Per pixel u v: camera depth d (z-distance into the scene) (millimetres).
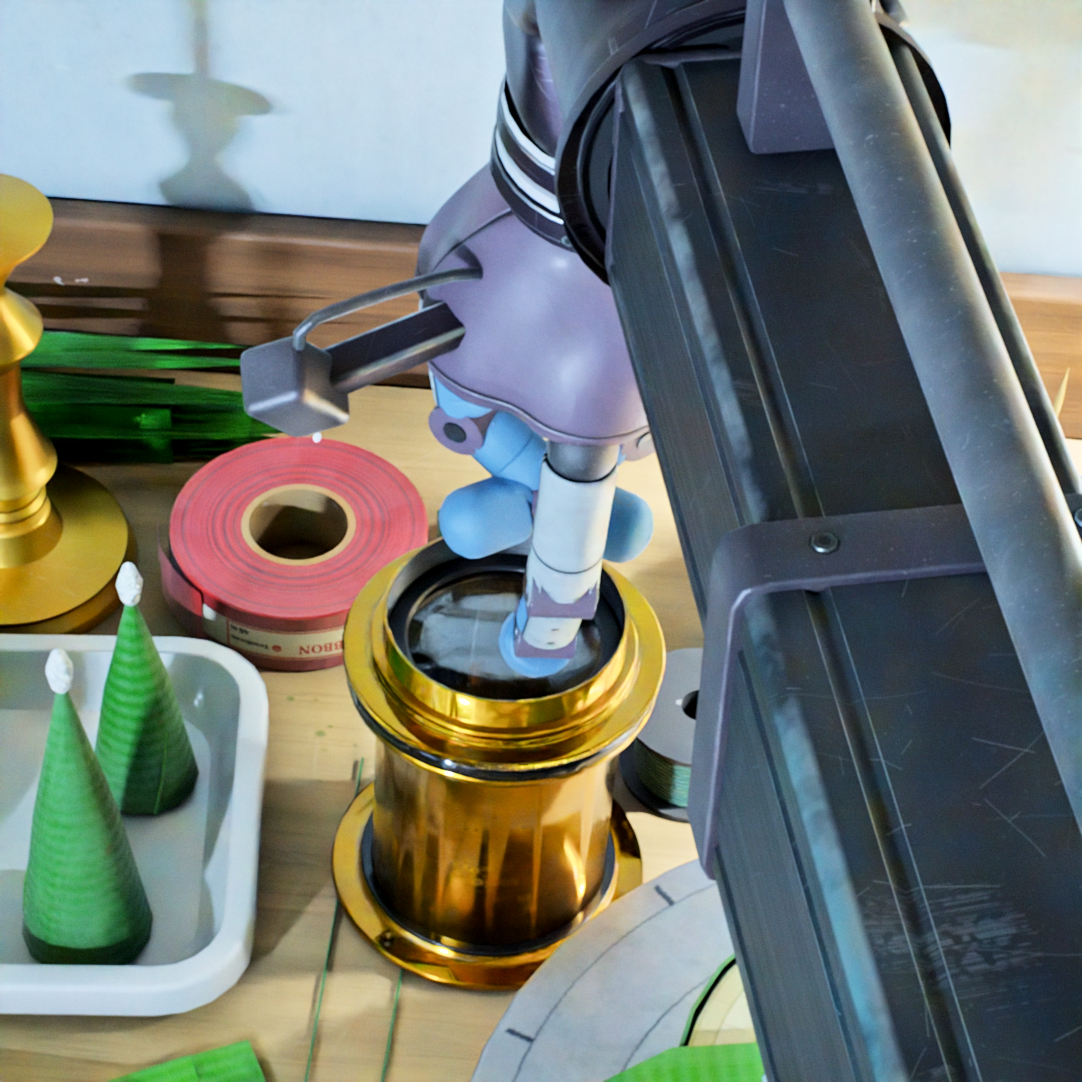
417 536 1124
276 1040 1005
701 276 599
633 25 658
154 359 1161
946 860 493
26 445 1095
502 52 1121
